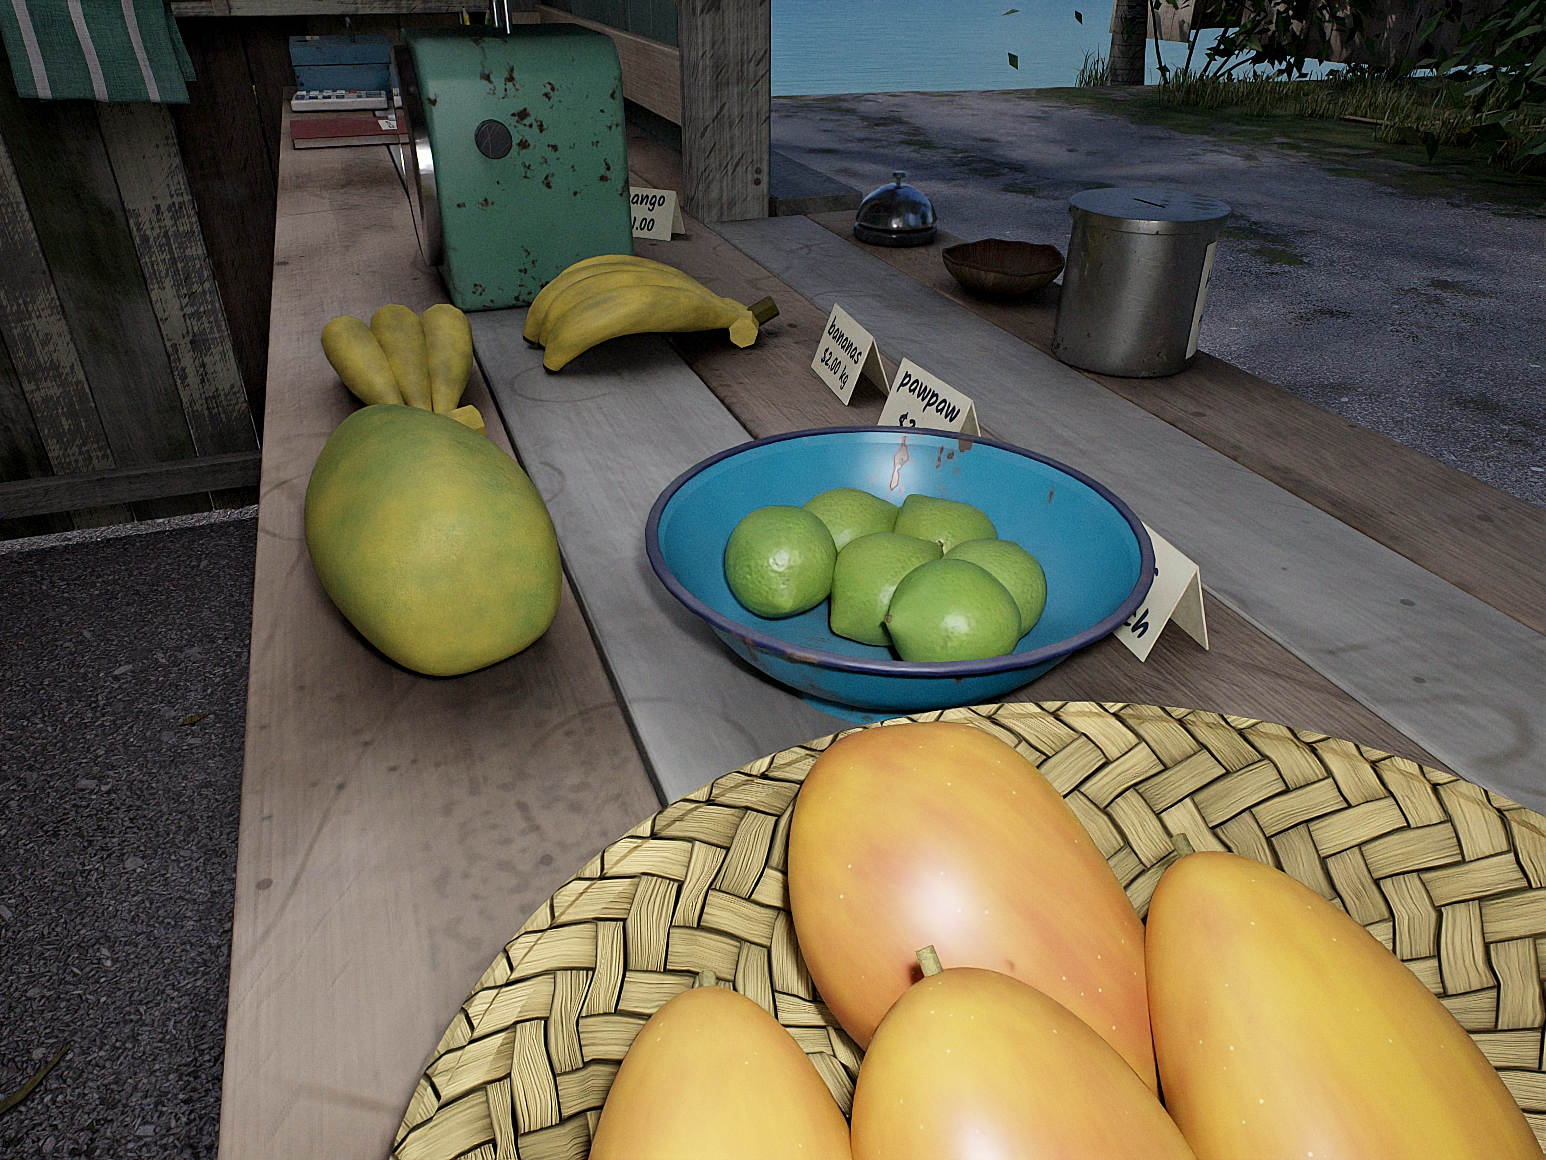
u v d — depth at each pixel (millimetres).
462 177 859
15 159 2100
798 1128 207
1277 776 346
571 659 481
